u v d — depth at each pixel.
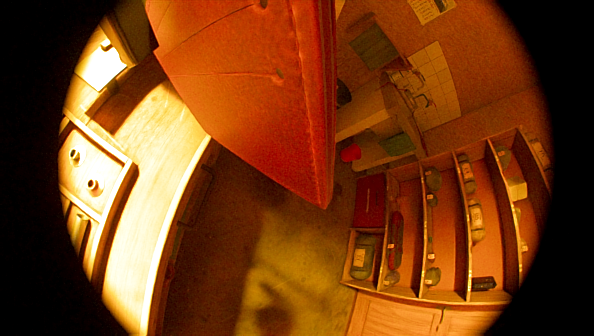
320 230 1.300
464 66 0.778
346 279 1.257
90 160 0.054
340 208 1.540
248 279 0.795
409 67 0.864
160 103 0.119
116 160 0.075
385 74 1.159
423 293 0.673
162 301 0.338
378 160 1.575
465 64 0.759
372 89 1.228
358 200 1.633
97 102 0.062
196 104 0.054
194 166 0.135
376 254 1.419
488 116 0.895
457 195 1.002
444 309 0.563
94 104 0.060
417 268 0.984
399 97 1.234
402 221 1.245
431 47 0.804
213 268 0.692
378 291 0.904
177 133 0.129
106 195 0.062
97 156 0.060
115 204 0.065
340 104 1.331
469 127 1.088
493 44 0.460
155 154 0.109
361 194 1.640
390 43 0.879
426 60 0.921
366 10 0.762
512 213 0.389
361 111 1.221
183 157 0.129
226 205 0.892
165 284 0.370
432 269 0.735
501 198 0.564
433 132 1.501
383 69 1.134
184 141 0.133
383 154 1.546
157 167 0.108
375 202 1.440
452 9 0.467
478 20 0.405
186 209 0.588
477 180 0.870
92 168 0.055
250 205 0.997
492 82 0.710
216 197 0.865
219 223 0.824
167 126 0.122
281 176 0.054
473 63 0.705
